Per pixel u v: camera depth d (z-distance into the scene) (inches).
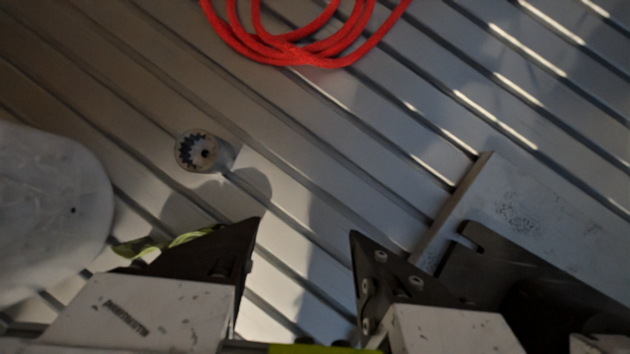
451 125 10.65
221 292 3.09
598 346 5.96
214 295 3.04
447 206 10.16
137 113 10.73
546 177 10.49
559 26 10.91
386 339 3.53
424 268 9.59
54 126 10.71
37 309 10.24
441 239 9.65
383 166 10.55
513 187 9.77
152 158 10.60
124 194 10.99
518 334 8.07
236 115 10.71
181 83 10.80
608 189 10.45
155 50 10.90
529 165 10.53
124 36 10.94
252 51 10.46
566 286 9.14
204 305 2.92
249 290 10.71
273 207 10.93
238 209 10.46
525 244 9.63
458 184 10.49
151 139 10.66
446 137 10.96
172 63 10.86
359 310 4.60
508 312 8.76
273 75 10.81
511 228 9.67
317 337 10.13
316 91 11.24
